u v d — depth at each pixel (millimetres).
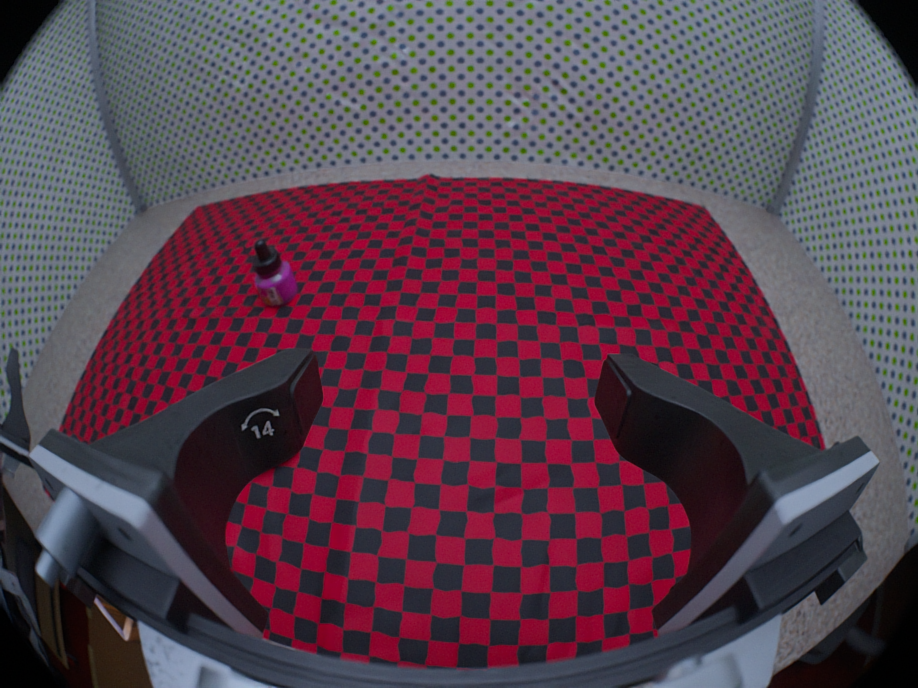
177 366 369
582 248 482
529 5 407
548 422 324
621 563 239
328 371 363
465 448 311
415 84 546
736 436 61
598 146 616
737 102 456
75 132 361
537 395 342
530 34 454
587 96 536
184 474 52
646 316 402
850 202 347
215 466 66
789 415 303
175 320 419
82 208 483
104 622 541
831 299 435
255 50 453
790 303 423
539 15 421
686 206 582
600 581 231
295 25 426
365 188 606
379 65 514
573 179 621
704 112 501
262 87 523
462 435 319
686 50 408
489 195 574
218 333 401
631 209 558
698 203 598
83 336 413
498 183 602
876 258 300
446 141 640
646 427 82
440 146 649
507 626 214
